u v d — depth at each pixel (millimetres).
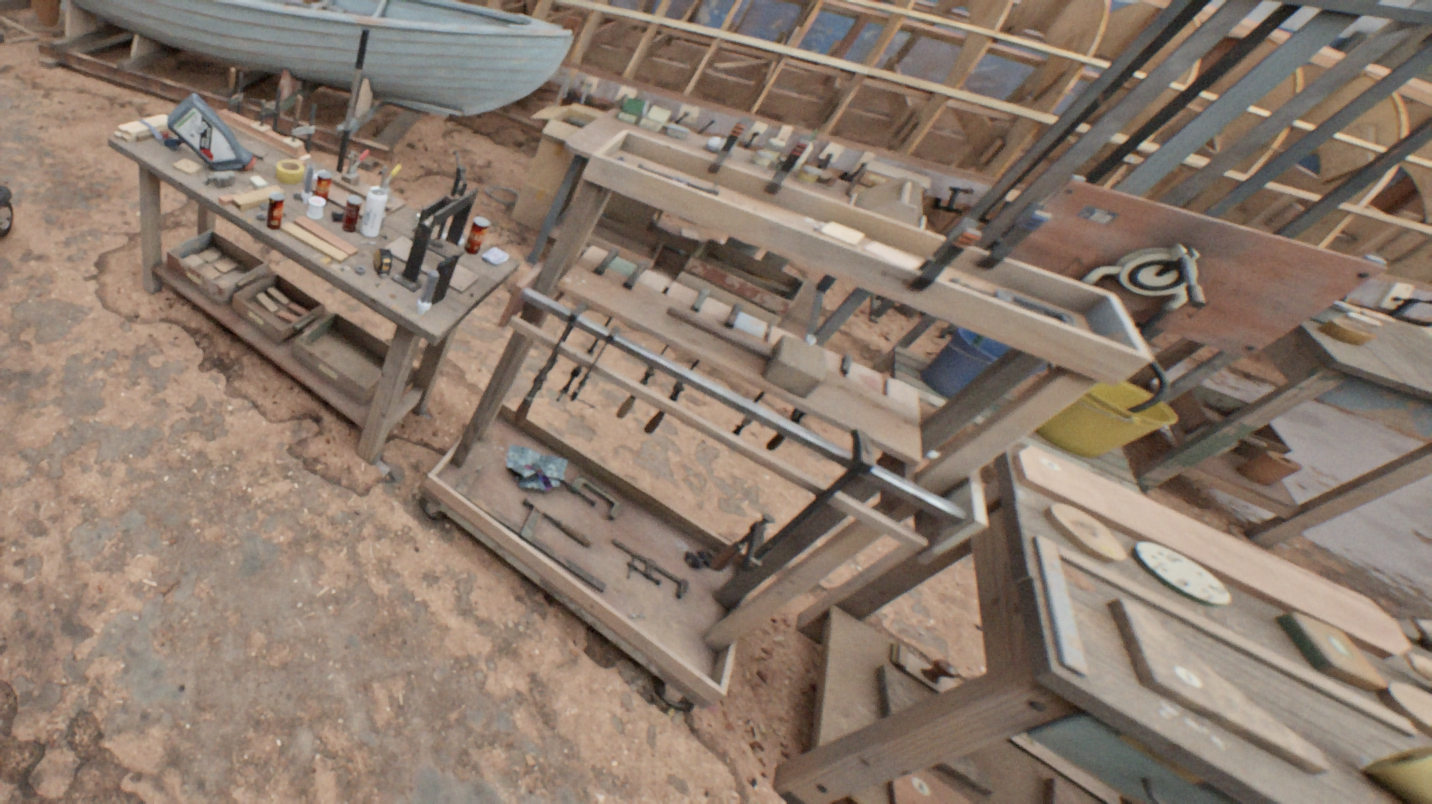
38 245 3122
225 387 2470
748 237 1194
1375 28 4310
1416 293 2842
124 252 3149
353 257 1907
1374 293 2889
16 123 4271
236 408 2387
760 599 1500
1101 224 2174
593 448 2422
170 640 1685
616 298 1561
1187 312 2121
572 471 2092
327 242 1946
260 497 2079
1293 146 2362
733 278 2863
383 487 2166
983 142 3641
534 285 1581
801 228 1138
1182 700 983
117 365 2503
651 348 2987
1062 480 1345
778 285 3149
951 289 1024
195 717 1546
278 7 3881
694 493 2296
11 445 2138
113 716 1529
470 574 1937
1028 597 1142
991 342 2453
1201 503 2537
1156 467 2504
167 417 2314
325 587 1853
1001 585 1290
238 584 1831
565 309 1439
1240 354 2080
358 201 1965
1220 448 2367
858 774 1367
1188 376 2189
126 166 3930
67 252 3100
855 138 6121
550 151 3611
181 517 1987
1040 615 1097
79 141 4150
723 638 1612
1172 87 3074
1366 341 2181
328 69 4242
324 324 2462
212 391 2445
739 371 1375
